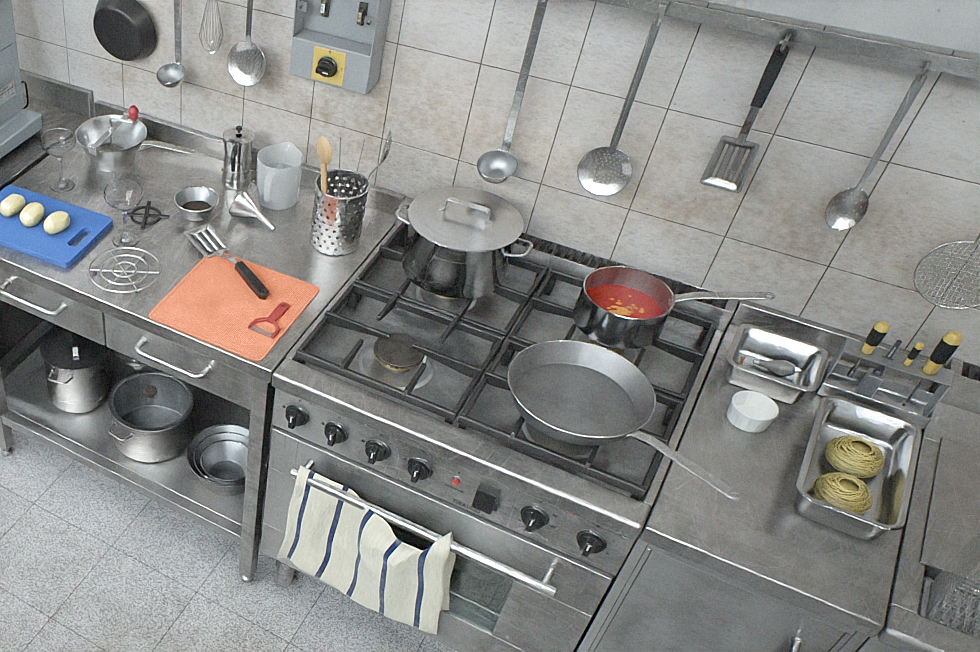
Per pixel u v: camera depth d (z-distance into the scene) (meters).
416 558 2.204
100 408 3.147
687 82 2.040
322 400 2.179
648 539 1.895
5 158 2.909
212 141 2.829
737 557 1.826
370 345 2.338
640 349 2.290
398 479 2.237
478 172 2.314
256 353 2.265
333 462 2.324
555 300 2.424
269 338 2.299
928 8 0.993
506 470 1.997
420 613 2.352
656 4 1.963
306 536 2.441
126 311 2.398
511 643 2.349
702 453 2.004
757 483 1.944
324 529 2.409
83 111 3.050
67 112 3.083
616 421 2.020
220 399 3.152
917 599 1.748
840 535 1.850
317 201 2.445
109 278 2.489
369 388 2.238
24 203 2.667
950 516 1.862
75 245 2.593
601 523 1.932
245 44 2.532
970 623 1.760
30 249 2.559
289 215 2.646
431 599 2.297
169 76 2.726
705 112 2.054
